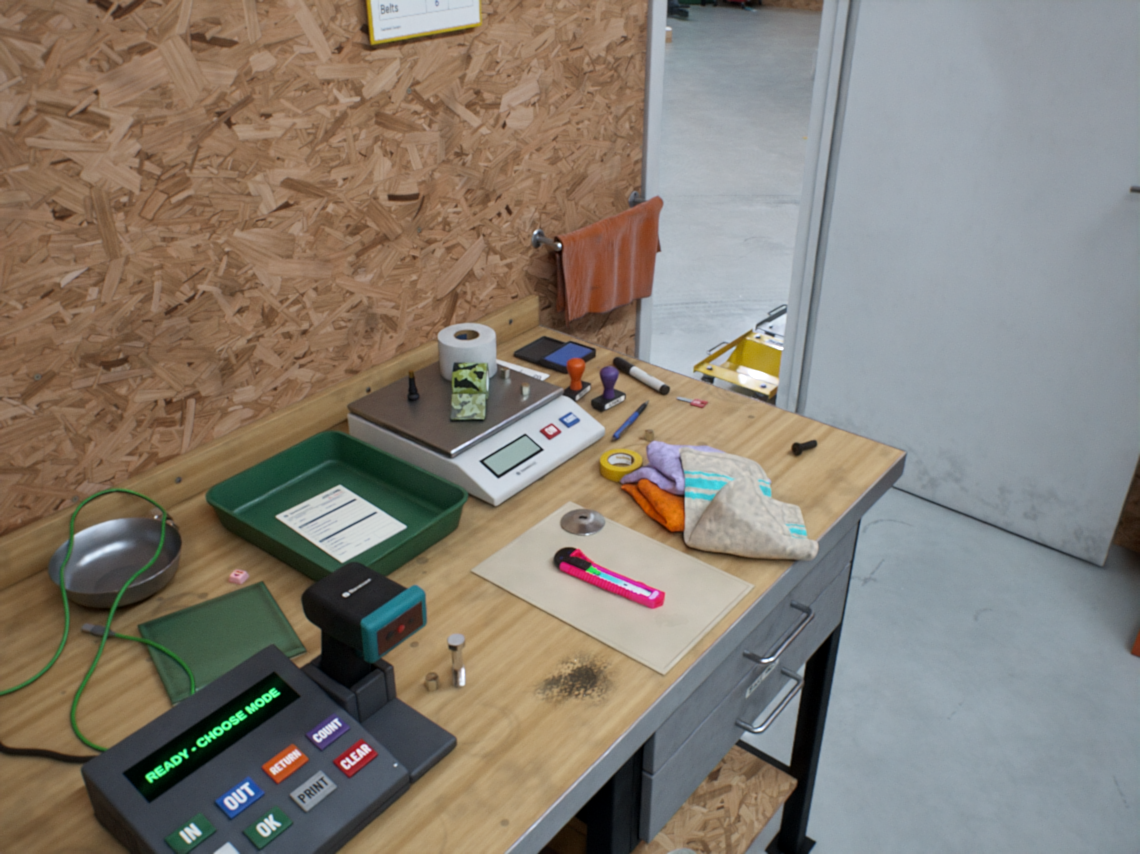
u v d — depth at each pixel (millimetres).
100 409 1298
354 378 1609
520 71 1705
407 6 1458
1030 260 2566
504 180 1759
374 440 1522
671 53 9240
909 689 2362
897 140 2672
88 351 1260
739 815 1804
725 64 8810
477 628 1193
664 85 8058
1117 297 2466
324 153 1444
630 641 1172
